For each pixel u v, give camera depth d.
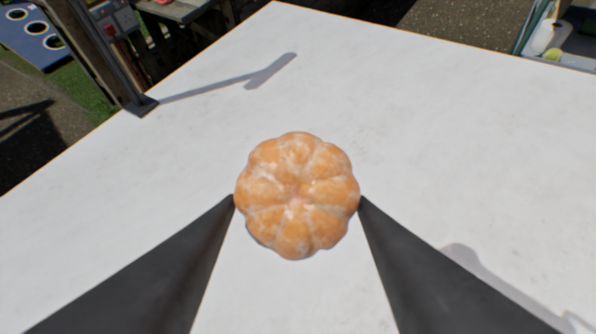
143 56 1.698
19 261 0.501
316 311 0.421
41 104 2.244
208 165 0.597
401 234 0.111
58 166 0.625
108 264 0.486
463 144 0.581
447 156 0.566
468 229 0.477
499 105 0.637
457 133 0.599
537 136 0.579
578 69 1.180
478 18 2.521
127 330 0.066
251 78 0.759
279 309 0.426
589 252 0.442
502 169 0.540
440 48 0.777
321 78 0.738
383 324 0.405
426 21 2.554
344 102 0.679
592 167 0.528
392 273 0.096
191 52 1.982
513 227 0.473
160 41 1.748
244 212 0.136
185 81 0.773
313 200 0.127
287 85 0.732
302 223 0.126
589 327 0.385
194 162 0.604
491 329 0.067
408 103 0.662
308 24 0.901
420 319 0.076
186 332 0.085
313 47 0.824
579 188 0.506
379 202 0.518
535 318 0.071
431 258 0.095
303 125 0.644
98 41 0.576
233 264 0.471
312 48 0.821
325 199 0.127
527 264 0.438
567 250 0.446
